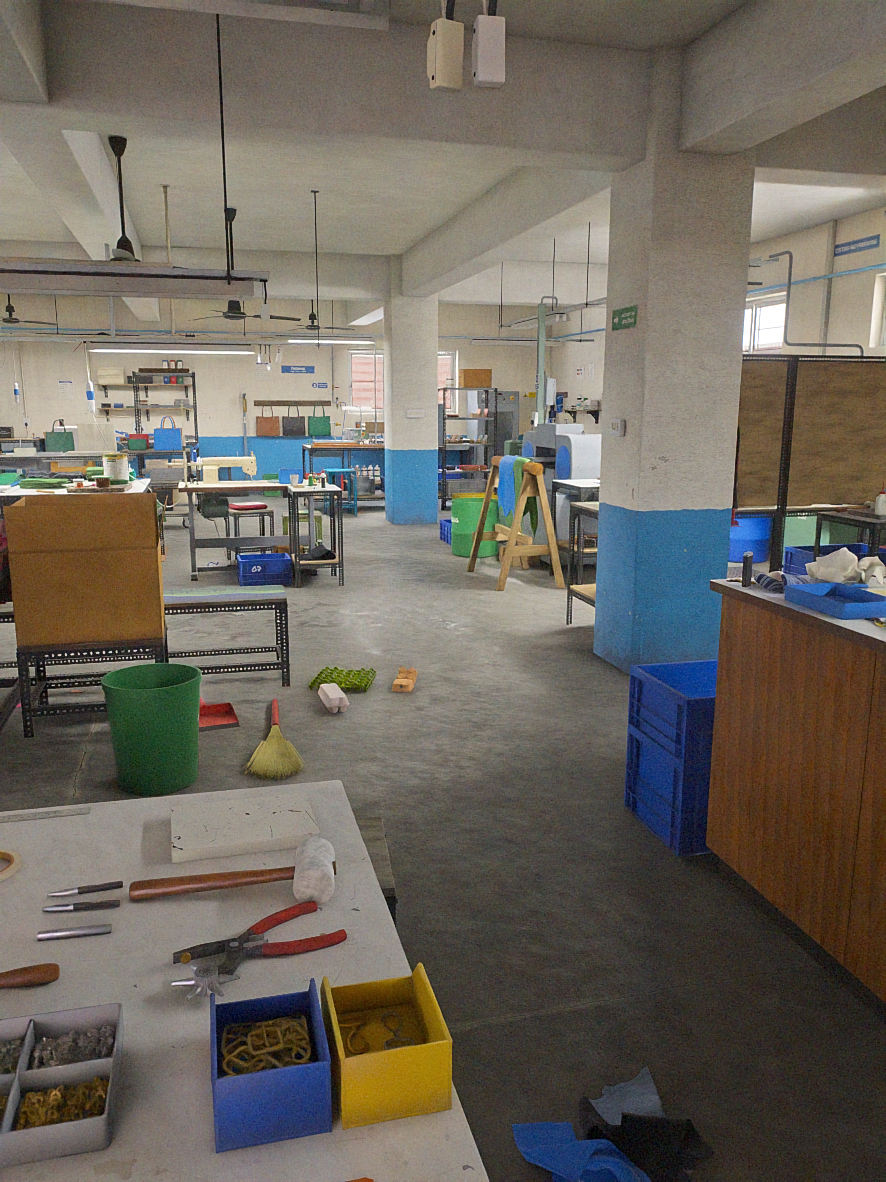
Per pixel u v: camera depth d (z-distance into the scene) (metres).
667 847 3.048
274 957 1.137
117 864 1.365
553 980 2.345
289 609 6.532
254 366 14.345
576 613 6.429
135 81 3.836
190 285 3.425
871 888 2.143
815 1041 2.123
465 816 3.273
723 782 2.751
